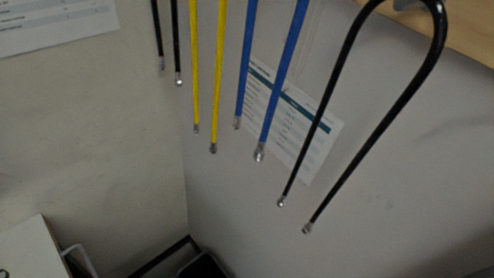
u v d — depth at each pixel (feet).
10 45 1.548
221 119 2.209
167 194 3.766
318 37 1.198
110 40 1.909
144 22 1.987
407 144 1.105
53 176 2.329
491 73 0.809
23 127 1.900
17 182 2.142
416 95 0.996
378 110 1.136
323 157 1.491
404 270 1.422
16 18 1.489
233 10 1.534
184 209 4.423
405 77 0.997
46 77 1.791
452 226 1.114
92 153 2.446
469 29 0.754
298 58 1.334
